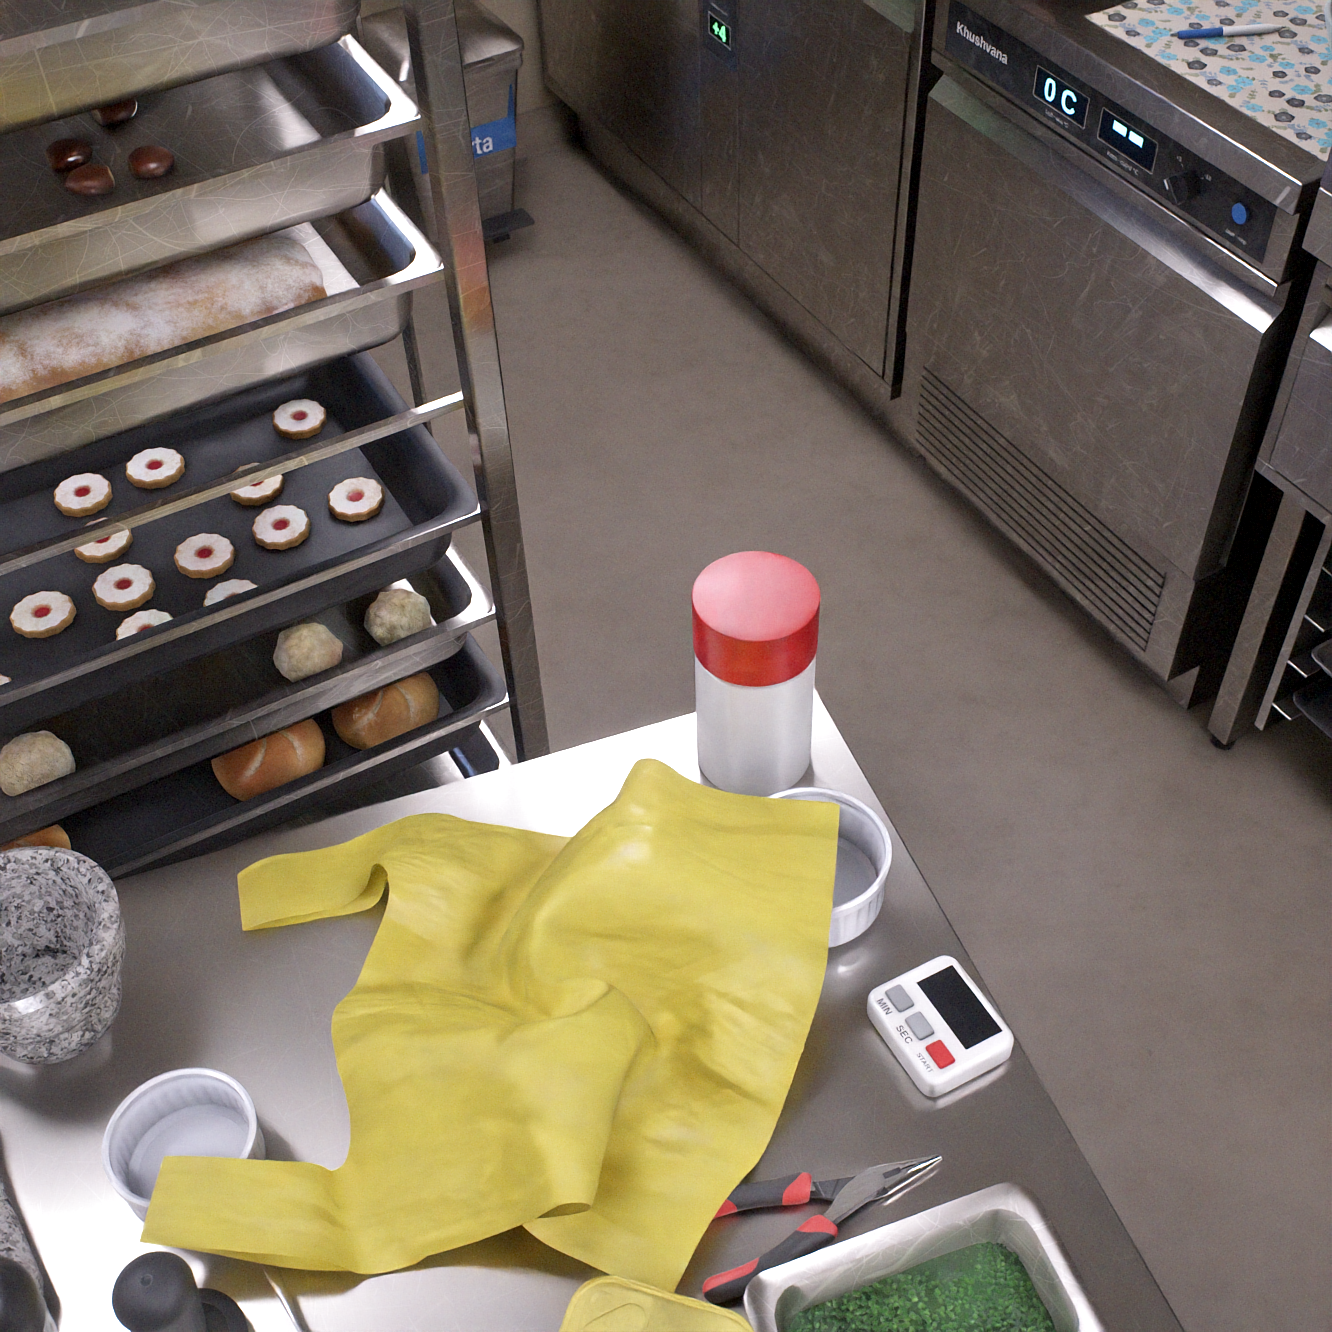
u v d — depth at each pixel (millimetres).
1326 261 1748
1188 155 1885
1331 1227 1896
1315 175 1741
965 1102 1026
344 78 1113
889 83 2347
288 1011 1079
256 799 1376
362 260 1227
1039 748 2387
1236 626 2334
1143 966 2136
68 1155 1014
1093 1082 2026
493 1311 943
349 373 1440
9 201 1098
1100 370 2181
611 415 2925
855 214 2564
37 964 1079
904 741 2401
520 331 3100
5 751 1295
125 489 1403
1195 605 2230
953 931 1111
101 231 994
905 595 2605
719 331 3088
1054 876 2235
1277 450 1980
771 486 2788
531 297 3174
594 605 2604
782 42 2554
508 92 3063
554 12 3249
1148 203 1975
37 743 1292
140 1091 992
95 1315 946
